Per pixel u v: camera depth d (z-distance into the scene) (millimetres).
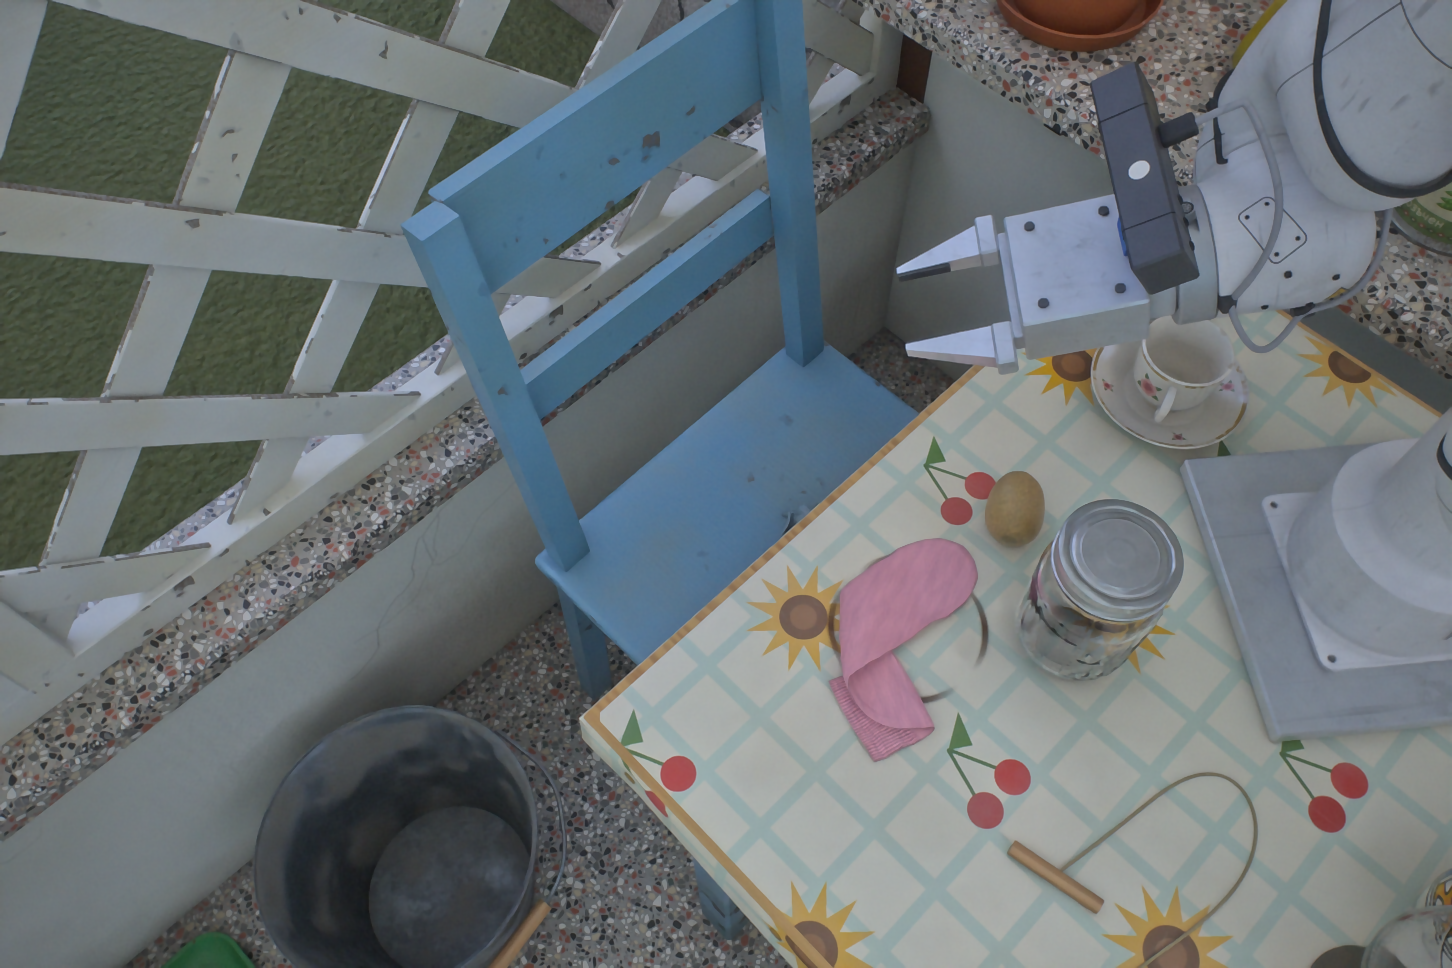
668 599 1110
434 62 904
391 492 1161
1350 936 683
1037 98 1001
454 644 1450
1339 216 607
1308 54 557
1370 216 613
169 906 1351
